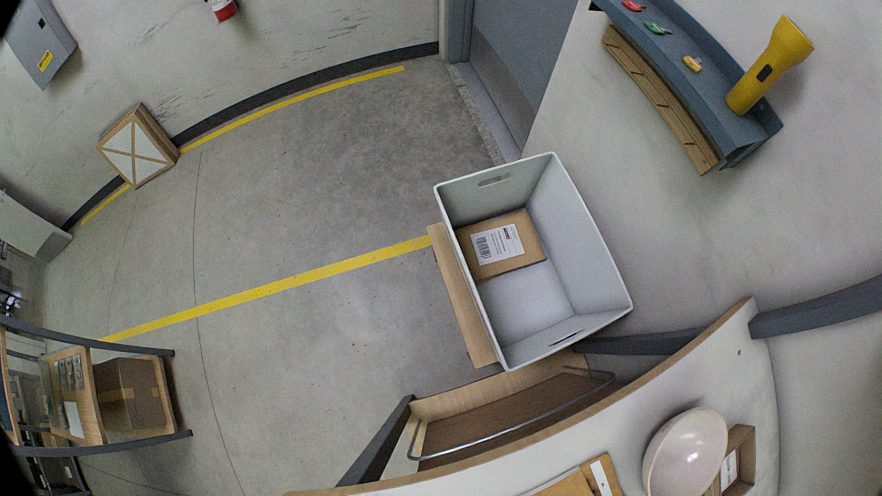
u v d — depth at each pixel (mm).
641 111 481
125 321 1008
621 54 454
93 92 662
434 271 1234
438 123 1502
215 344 1053
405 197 1345
